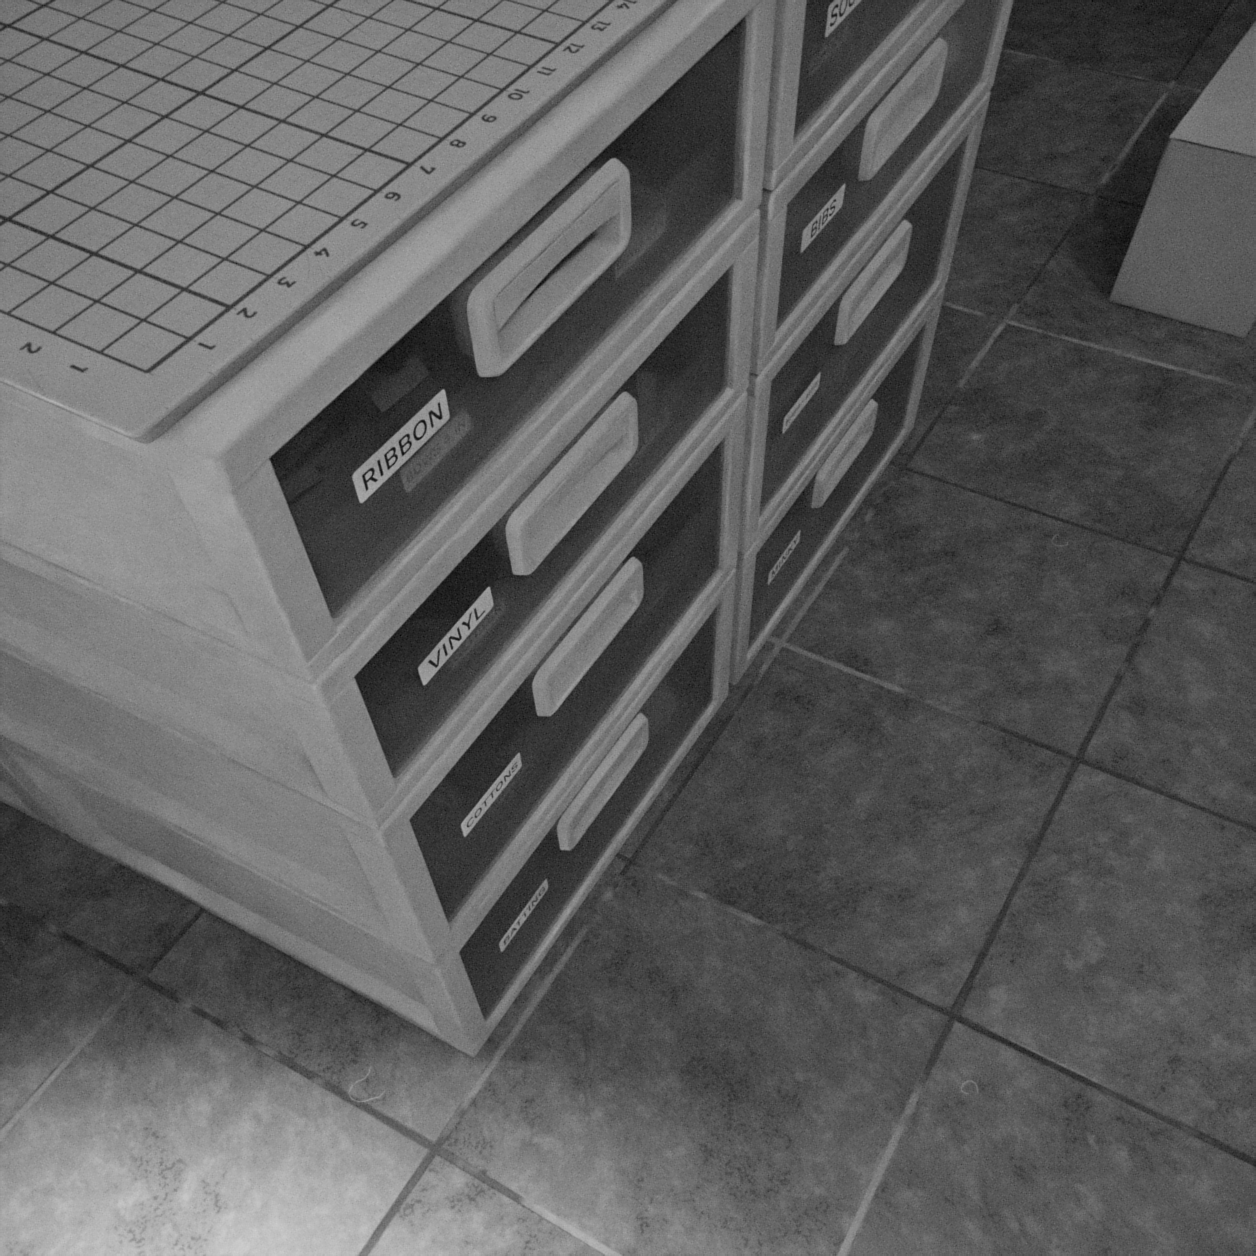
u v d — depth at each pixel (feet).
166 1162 3.842
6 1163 3.861
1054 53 7.333
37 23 2.360
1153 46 7.326
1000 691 4.753
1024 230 6.402
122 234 1.987
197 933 4.271
